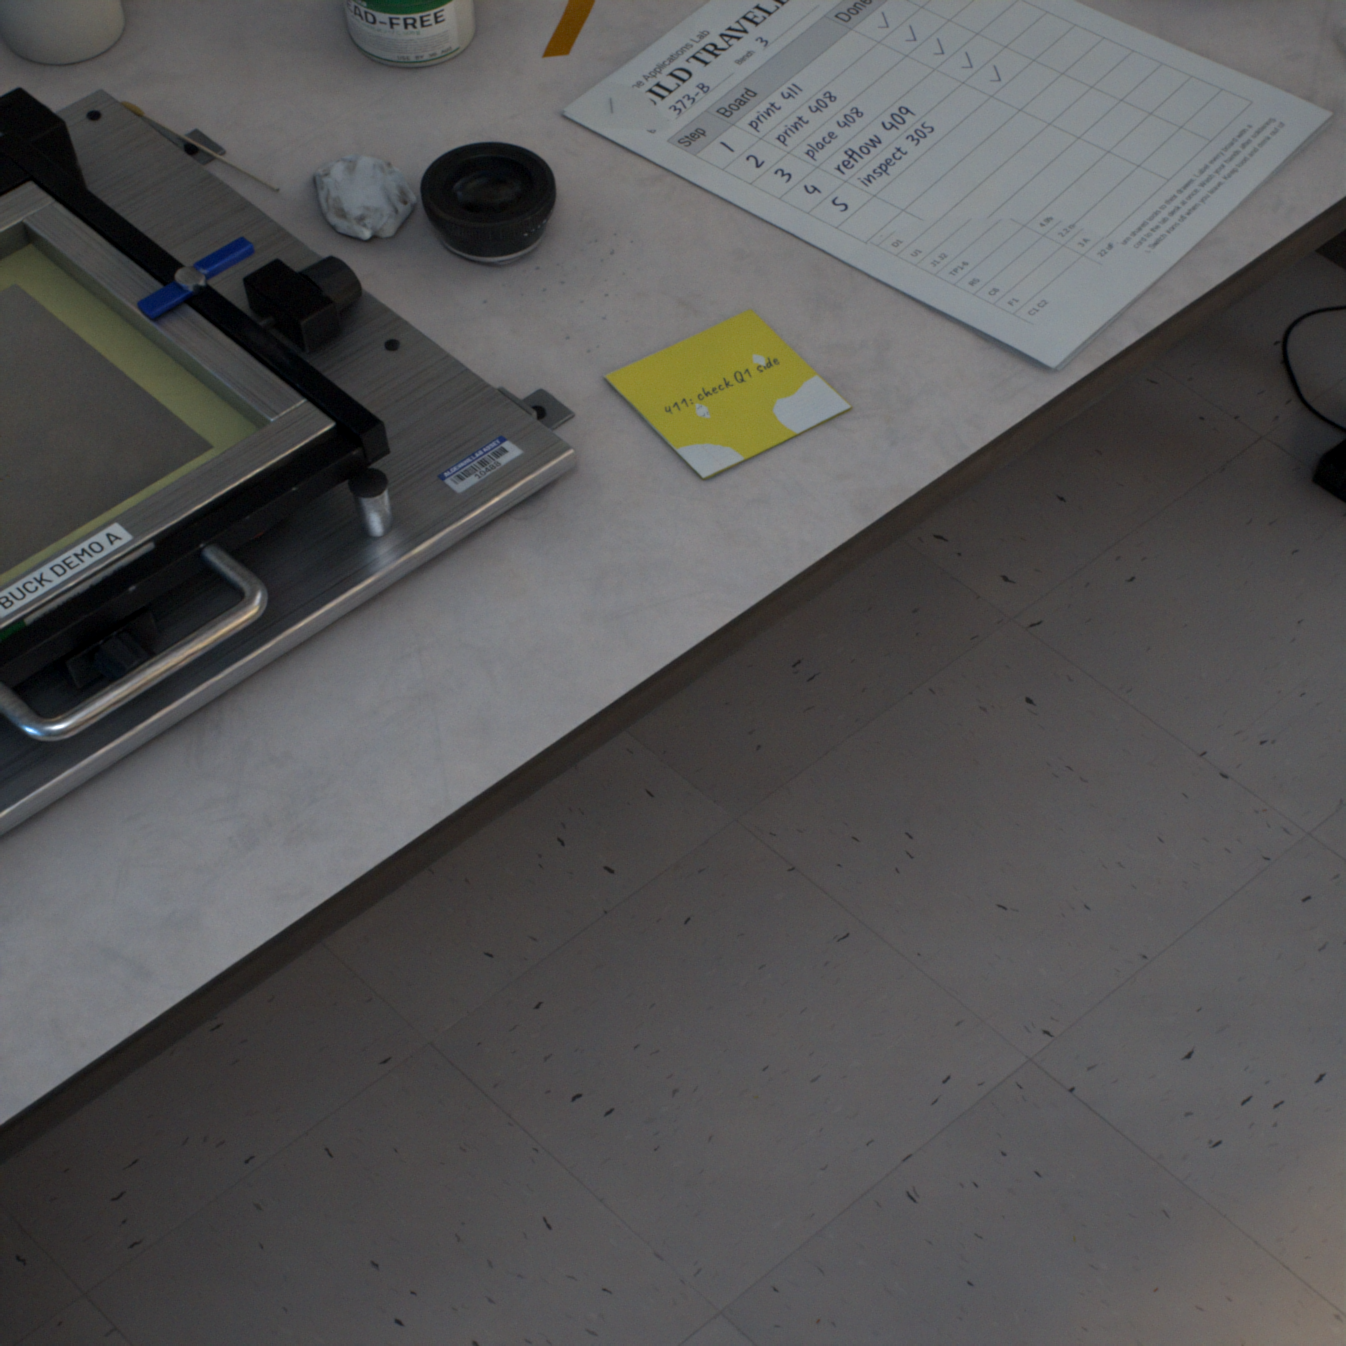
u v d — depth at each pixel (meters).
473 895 1.997
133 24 1.281
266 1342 1.799
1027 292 1.168
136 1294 1.821
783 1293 1.813
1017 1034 1.923
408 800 1.024
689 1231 1.840
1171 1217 1.840
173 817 1.021
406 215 1.196
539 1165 1.870
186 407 1.059
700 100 1.243
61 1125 1.894
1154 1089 1.896
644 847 2.019
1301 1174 1.857
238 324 1.061
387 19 1.231
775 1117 1.888
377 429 1.030
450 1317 1.807
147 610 1.017
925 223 1.195
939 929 1.974
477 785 1.027
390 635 1.069
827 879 2.000
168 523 1.005
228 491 1.015
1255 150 1.216
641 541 1.095
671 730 2.081
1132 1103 1.890
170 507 1.009
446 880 2.005
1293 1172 1.858
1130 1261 1.822
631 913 1.986
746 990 1.947
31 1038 0.968
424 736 1.041
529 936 1.976
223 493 1.014
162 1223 1.850
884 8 1.277
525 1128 1.886
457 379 1.117
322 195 1.186
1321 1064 1.905
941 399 1.137
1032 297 1.166
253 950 0.987
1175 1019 1.928
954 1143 1.874
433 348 1.128
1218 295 1.176
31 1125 0.960
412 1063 1.917
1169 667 2.107
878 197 1.205
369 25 1.240
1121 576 2.160
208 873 1.006
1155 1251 1.826
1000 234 1.190
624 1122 1.888
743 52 1.262
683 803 2.041
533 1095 1.901
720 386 1.141
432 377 1.118
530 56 1.264
